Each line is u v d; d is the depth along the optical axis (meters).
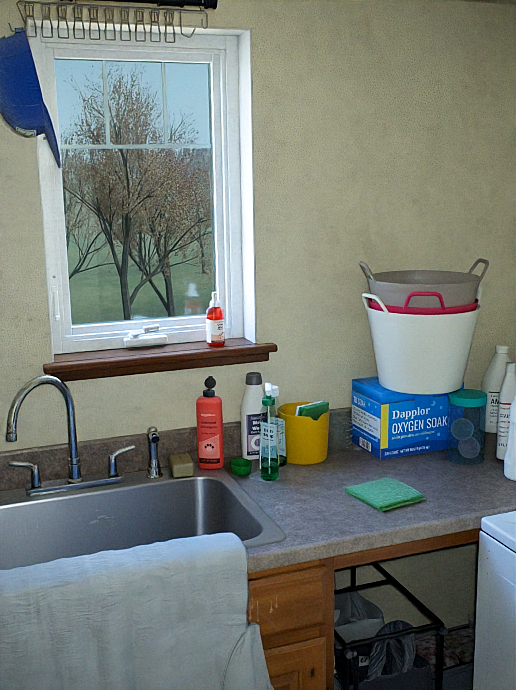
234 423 2.364
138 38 2.180
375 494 2.041
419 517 1.946
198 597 1.723
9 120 1.678
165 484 2.193
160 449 2.295
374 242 2.433
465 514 1.959
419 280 2.461
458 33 2.399
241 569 1.748
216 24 2.146
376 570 2.664
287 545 1.812
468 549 2.783
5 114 1.673
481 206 2.541
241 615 1.767
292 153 2.289
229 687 1.757
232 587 1.746
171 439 2.301
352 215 2.391
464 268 2.562
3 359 2.117
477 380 2.662
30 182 2.058
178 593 1.701
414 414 2.347
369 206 2.404
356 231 2.405
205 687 1.766
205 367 2.319
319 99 2.286
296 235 2.340
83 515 2.126
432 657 2.563
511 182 2.563
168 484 2.196
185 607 1.715
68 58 2.161
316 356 2.437
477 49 2.431
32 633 1.603
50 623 1.615
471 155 2.493
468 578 2.808
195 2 1.780
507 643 1.868
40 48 2.100
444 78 2.411
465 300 2.210
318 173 2.328
